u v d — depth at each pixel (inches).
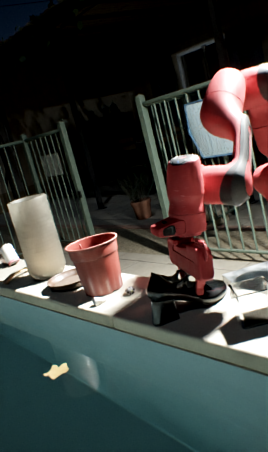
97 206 261.83
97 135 400.59
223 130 46.73
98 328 50.39
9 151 348.48
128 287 51.93
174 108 382.57
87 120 393.83
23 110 356.31
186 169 40.69
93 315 50.27
